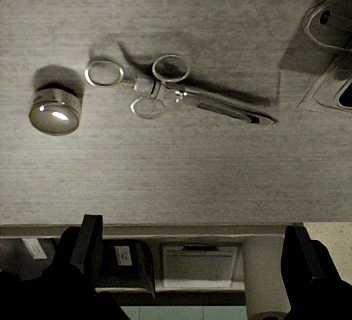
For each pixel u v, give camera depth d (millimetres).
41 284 179
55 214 576
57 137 466
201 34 371
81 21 362
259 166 500
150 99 426
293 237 208
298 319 155
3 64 395
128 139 468
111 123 450
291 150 480
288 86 413
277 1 348
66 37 374
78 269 179
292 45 379
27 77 406
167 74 403
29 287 177
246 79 407
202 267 1663
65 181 523
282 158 490
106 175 514
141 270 1678
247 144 473
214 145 474
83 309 153
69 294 167
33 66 397
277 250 1468
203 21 362
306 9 353
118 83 395
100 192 539
